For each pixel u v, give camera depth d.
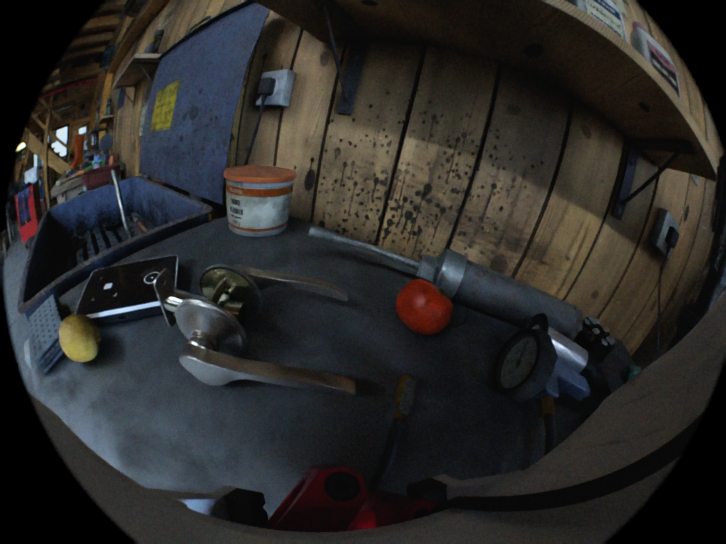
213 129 0.383
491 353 0.235
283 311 0.231
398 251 0.453
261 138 0.461
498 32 0.162
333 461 0.112
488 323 0.287
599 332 0.237
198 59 0.339
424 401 0.170
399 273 0.359
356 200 0.443
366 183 0.423
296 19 0.222
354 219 0.461
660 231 0.183
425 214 0.406
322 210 0.478
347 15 0.211
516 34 0.147
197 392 0.122
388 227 0.439
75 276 0.132
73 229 0.310
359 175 0.421
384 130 0.370
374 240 0.463
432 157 0.362
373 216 0.444
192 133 0.411
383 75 0.327
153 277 0.180
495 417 0.157
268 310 0.226
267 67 0.380
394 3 0.165
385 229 0.443
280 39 0.340
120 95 0.740
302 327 0.219
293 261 0.322
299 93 0.389
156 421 0.082
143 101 0.608
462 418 0.156
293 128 0.426
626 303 0.287
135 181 0.573
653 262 0.225
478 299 0.279
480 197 0.360
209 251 0.288
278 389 0.152
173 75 0.386
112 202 0.490
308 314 0.237
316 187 0.467
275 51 0.357
